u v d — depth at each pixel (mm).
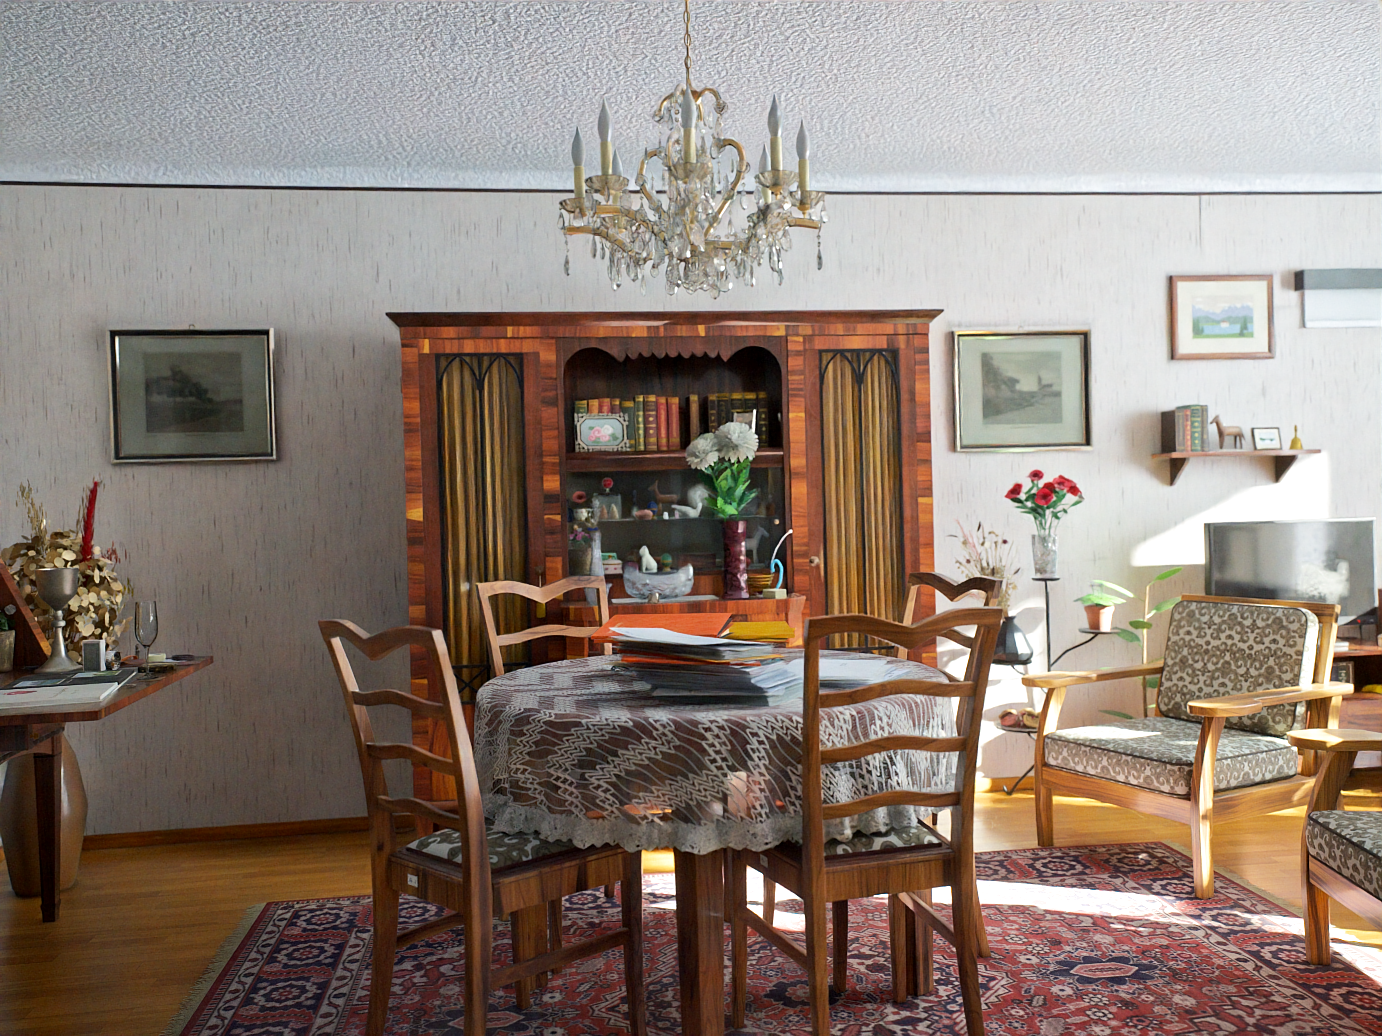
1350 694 4921
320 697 4717
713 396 4594
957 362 5039
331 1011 3040
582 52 3547
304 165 4639
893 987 2997
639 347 4417
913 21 3388
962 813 2561
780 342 4487
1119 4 3322
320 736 4717
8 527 4565
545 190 4822
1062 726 5125
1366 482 5307
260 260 4682
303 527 4706
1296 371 5261
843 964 3060
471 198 4788
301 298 4703
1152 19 3437
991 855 4168
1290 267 5256
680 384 4855
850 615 2376
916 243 5033
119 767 4620
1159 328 5177
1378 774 5237
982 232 5071
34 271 4574
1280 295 5250
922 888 2565
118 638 4618
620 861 2682
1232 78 3959
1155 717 4431
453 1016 2984
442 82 3769
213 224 4659
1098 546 5144
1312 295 5252
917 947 3018
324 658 4718
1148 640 5176
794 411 4487
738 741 2514
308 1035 2908
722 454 4253
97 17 3238
